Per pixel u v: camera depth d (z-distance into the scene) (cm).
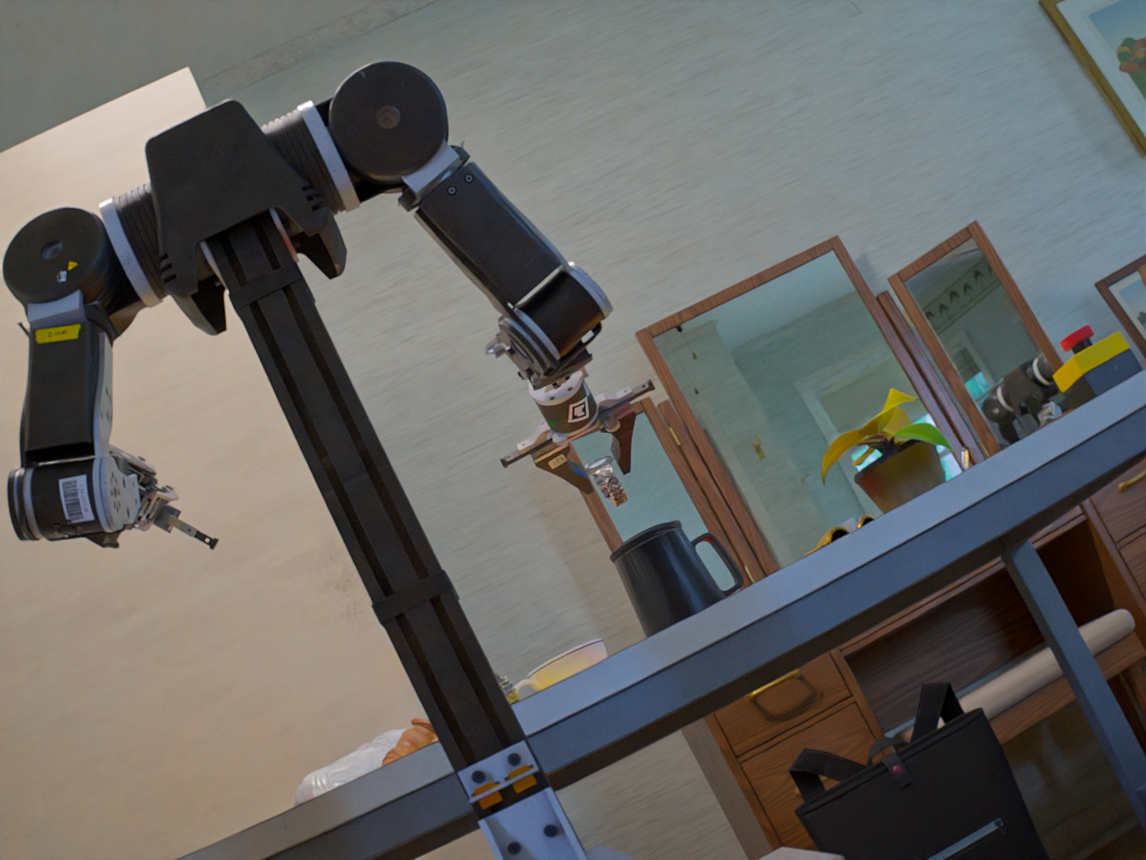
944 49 347.2
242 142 125.4
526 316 128.7
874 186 336.1
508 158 339.9
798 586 142.1
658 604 156.7
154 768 221.0
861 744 254.1
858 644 260.9
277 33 341.3
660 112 342.9
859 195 335.4
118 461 121.2
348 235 334.7
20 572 230.8
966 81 344.4
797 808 231.4
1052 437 146.9
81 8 297.0
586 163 339.1
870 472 165.6
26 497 112.6
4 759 220.7
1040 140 339.3
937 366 322.3
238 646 227.6
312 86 346.9
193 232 123.0
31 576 230.6
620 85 345.3
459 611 115.1
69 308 121.4
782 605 141.5
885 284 328.5
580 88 345.2
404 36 350.6
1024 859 219.0
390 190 132.3
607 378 323.0
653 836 292.2
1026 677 248.7
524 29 350.5
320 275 331.8
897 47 347.5
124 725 223.1
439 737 112.1
